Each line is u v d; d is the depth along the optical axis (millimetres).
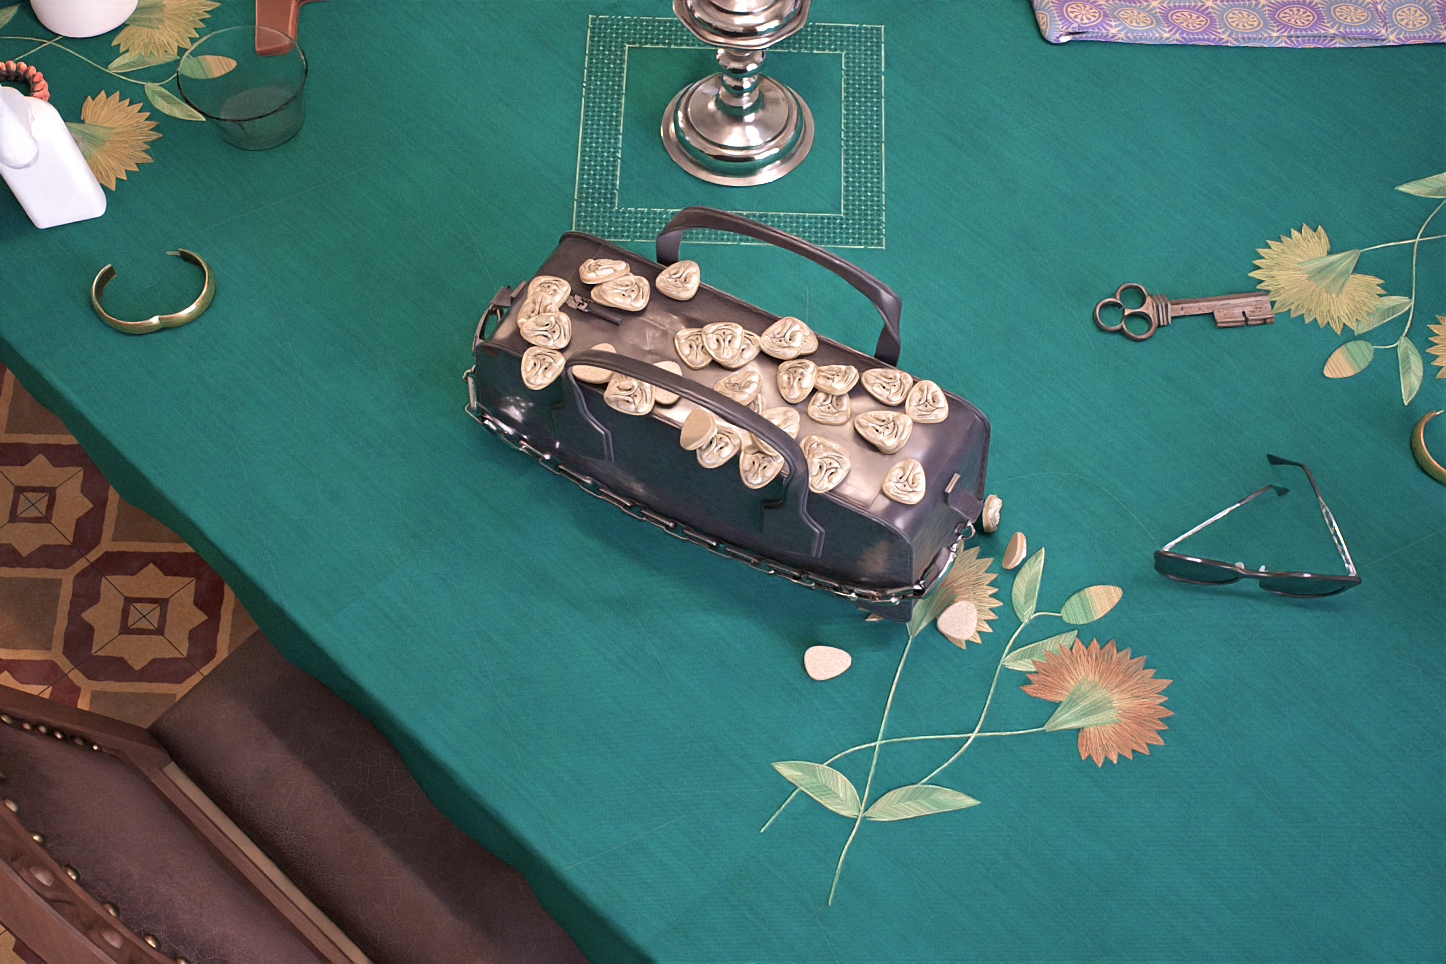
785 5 1369
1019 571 1415
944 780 1352
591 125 1563
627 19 1605
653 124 1564
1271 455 1442
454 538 1421
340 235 1521
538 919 1584
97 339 1482
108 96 1571
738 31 1365
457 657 1384
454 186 1539
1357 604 1406
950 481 1256
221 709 1650
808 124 1559
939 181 1545
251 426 1455
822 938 1308
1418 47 1603
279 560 1412
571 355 1207
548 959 1580
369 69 1583
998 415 1464
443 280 1506
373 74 1581
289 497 1432
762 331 1279
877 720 1369
